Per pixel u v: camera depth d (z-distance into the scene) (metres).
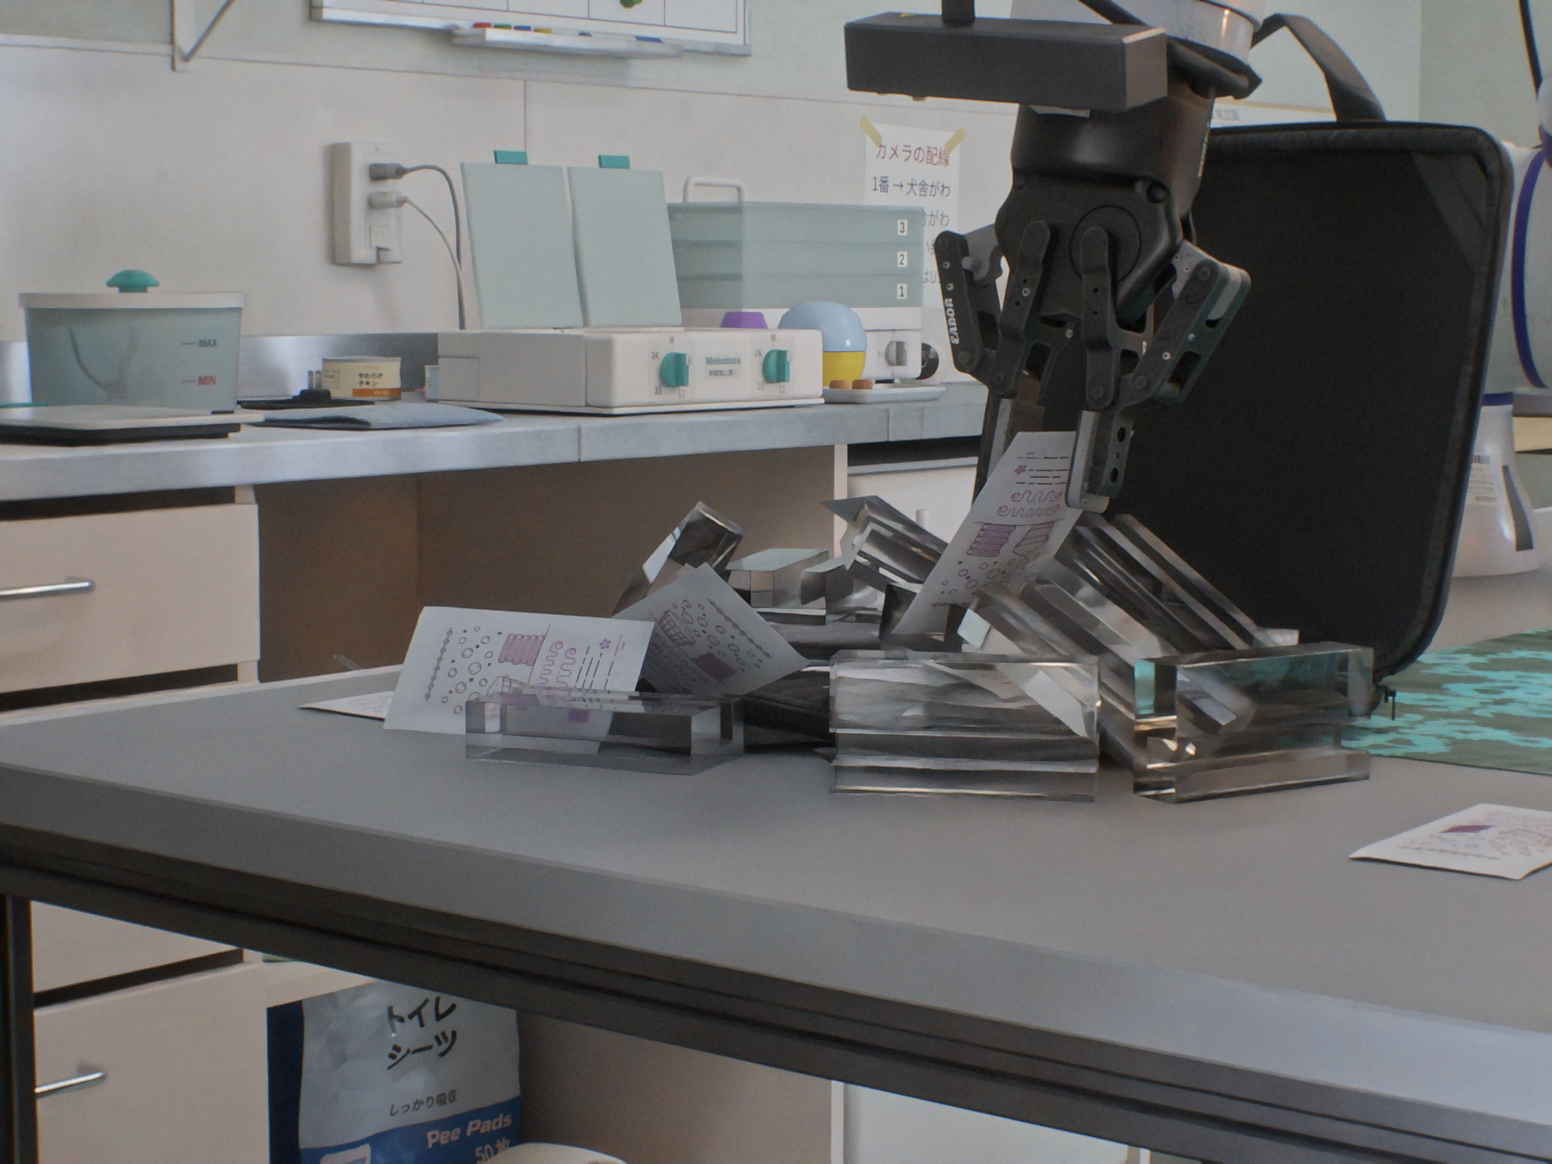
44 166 2.676
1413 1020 0.788
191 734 1.255
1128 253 1.129
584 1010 0.998
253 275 2.871
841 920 0.911
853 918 0.908
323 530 2.939
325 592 2.947
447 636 1.283
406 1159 2.816
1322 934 0.882
